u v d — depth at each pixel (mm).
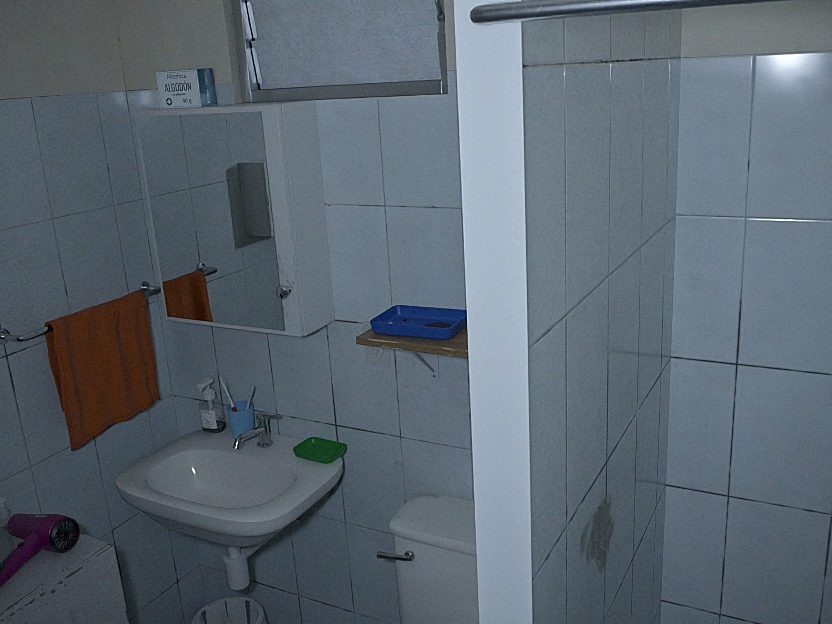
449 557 1848
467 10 802
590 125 1018
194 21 2004
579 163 990
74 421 2018
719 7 1442
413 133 1804
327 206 1971
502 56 798
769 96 1444
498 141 825
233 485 2174
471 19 771
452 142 1765
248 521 1832
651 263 1415
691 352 1645
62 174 2026
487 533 973
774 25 1409
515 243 848
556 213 928
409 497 2107
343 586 2319
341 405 2129
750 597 1733
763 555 1693
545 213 894
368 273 1969
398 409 2043
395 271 1930
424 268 1890
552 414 980
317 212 1946
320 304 1991
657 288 1481
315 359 2126
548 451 979
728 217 1537
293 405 2210
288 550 2386
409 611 1958
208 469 2203
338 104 1875
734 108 1478
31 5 1905
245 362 2251
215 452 2196
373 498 2168
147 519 2387
